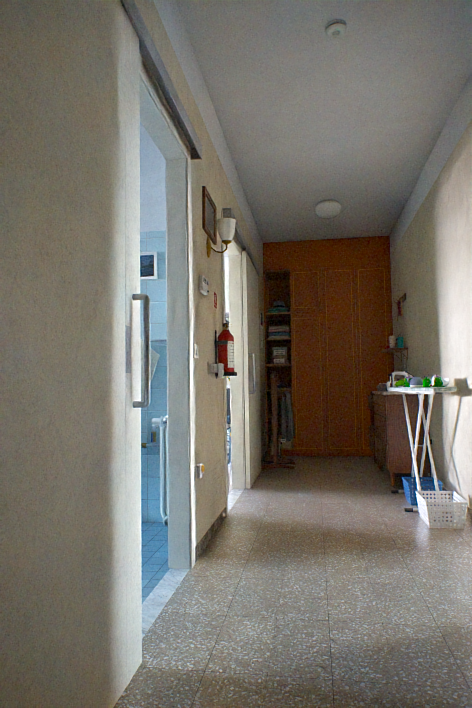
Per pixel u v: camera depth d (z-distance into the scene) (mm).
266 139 3993
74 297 1258
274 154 4252
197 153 2730
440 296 4073
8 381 977
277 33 2797
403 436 4551
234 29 2760
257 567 2554
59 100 1207
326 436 6546
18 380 1011
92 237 1370
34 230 1083
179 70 2594
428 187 4389
